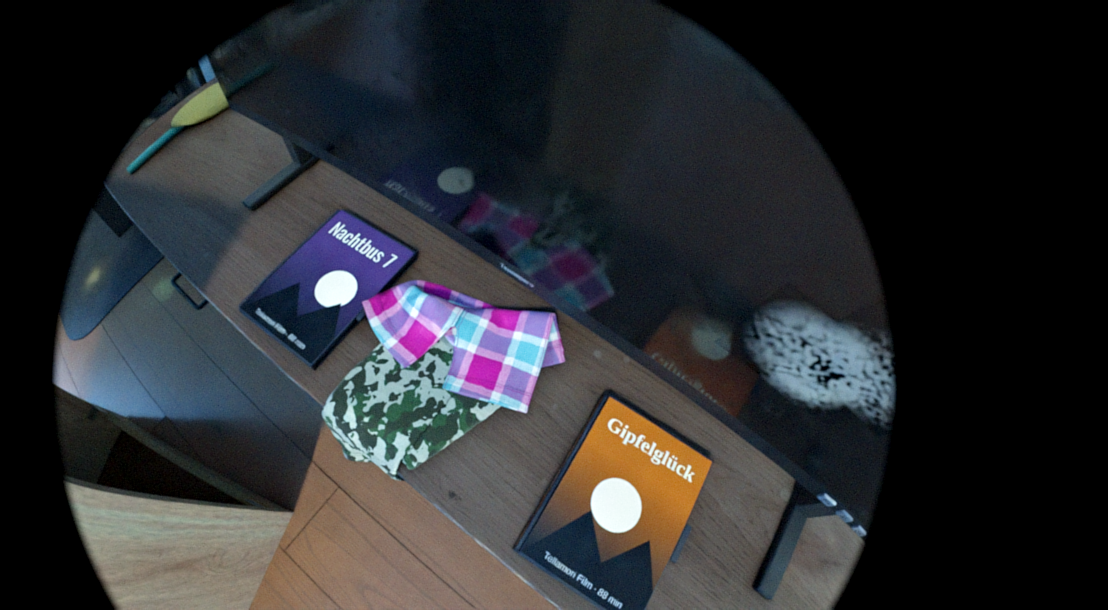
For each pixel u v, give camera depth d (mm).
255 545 706
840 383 214
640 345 335
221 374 943
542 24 175
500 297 450
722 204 192
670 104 169
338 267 446
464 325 408
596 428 381
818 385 229
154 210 503
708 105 157
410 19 218
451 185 336
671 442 376
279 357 418
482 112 249
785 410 269
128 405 907
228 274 458
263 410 911
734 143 163
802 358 226
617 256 275
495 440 389
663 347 316
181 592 516
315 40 283
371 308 424
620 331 339
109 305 1013
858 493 265
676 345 304
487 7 183
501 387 391
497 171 286
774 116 138
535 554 338
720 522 361
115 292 1030
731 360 273
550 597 338
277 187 502
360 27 246
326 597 767
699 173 187
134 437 802
